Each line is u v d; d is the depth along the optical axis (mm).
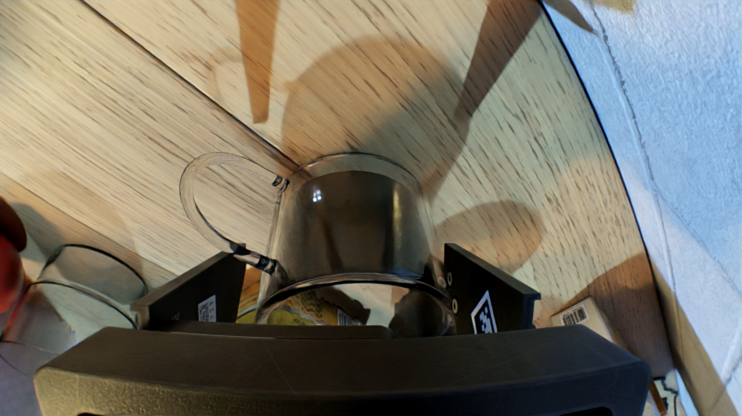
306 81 150
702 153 80
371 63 146
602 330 264
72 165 168
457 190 196
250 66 143
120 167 171
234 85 148
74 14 119
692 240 127
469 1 130
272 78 147
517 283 89
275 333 72
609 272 267
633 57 89
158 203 189
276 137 167
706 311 154
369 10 131
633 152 148
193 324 74
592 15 97
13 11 112
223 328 73
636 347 409
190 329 71
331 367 52
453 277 138
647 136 117
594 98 159
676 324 292
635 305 318
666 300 287
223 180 182
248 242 214
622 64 100
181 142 165
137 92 145
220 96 151
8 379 205
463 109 163
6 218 190
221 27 131
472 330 114
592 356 51
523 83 155
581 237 232
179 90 147
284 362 53
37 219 192
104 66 135
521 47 143
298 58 143
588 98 170
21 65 128
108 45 130
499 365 52
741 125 55
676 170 106
